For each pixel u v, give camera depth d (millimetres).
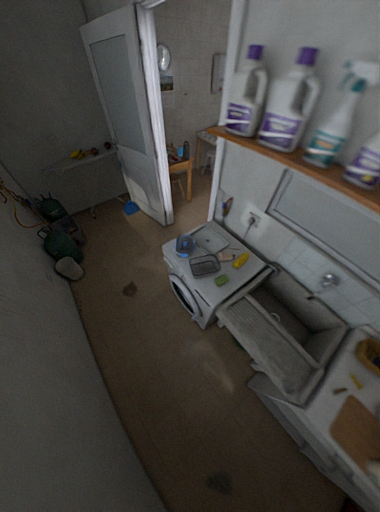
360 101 402
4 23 1034
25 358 747
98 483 633
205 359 1448
